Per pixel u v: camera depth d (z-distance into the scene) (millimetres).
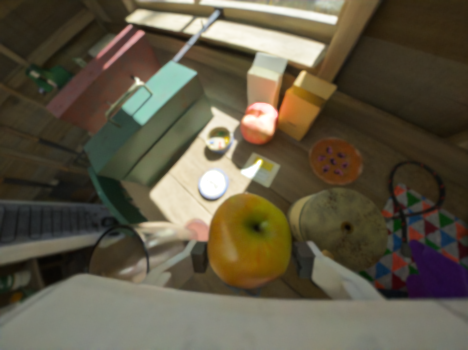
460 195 208
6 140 683
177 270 73
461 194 208
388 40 175
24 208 696
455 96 169
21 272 856
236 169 310
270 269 64
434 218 205
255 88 275
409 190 225
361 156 246
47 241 706
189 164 338
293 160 291
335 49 204
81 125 277
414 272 190
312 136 298
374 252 133
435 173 221
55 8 567
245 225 78
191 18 358
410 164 240
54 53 633
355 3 151
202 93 284
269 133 257
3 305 787
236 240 69
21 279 830
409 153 236
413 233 205
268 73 253
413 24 149
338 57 210
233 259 64
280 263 67
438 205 203
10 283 780
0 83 533
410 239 204
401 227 212
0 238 559
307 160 285
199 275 259
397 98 220
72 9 606
